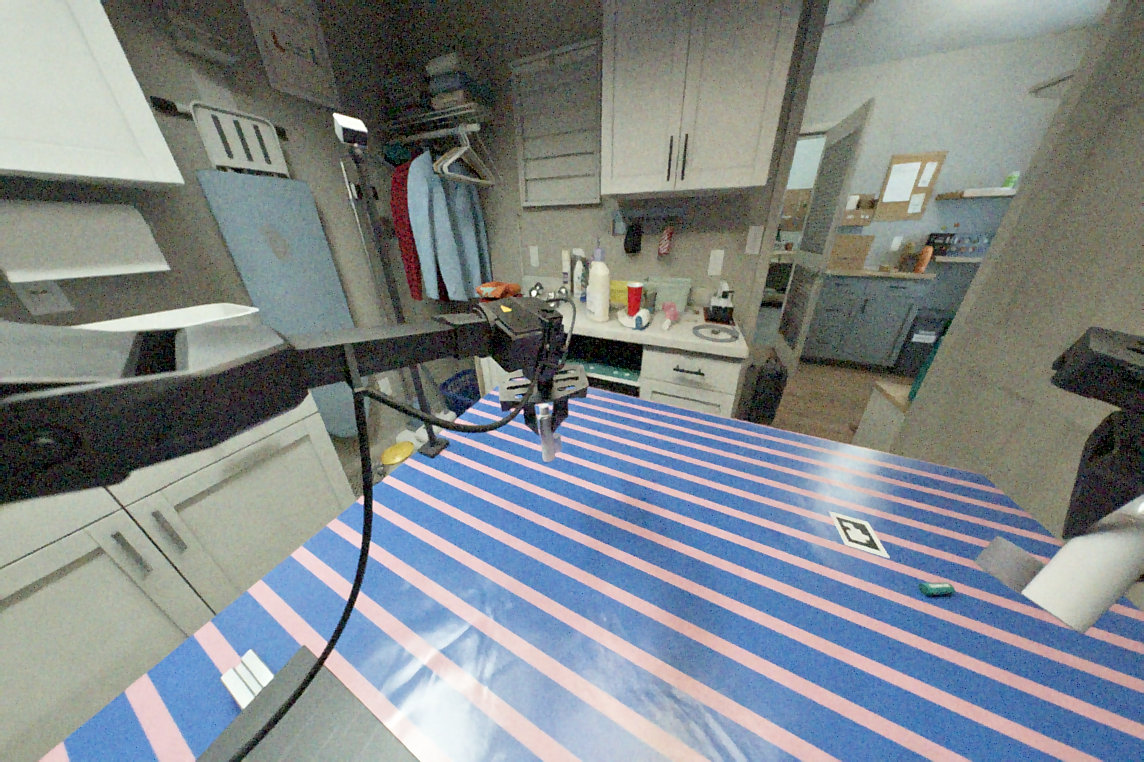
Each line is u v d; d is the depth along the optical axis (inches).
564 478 25.60
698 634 15.73
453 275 68.44
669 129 44.37
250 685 13.36
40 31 27.39
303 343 6.13
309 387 6.01
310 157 55.86
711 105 41.60
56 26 28.03
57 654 26.71
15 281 30.23
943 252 100.71
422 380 86.86
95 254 34.14
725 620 16.28
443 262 66.29
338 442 66.57
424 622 16.32
